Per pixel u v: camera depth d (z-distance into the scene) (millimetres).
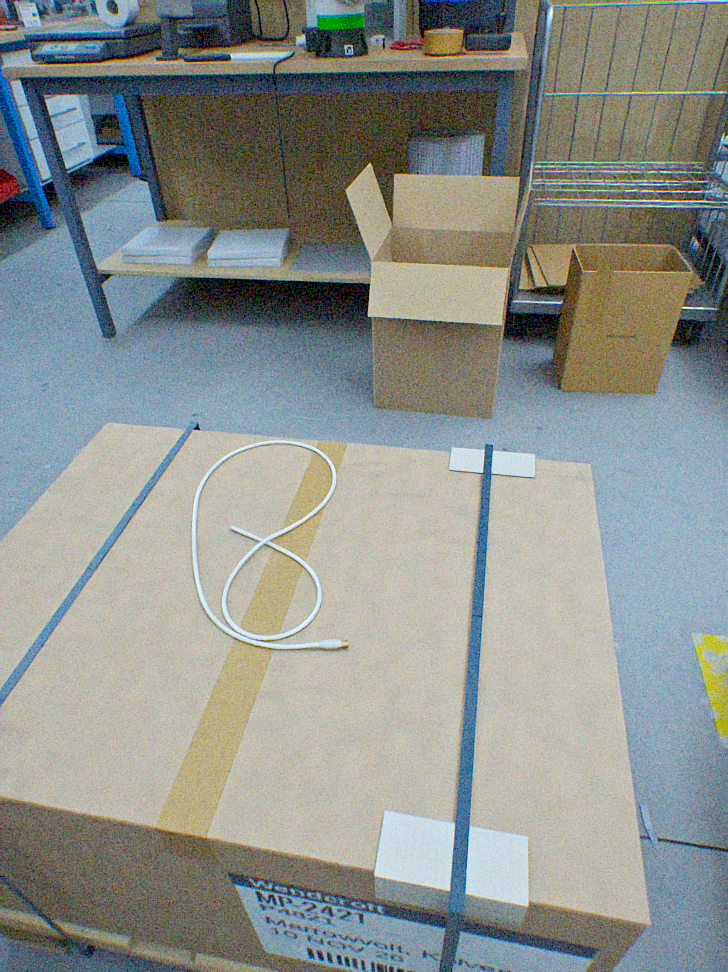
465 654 665
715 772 1106
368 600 725
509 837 521
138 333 2526
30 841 634
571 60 2277
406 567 763
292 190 2732
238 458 944
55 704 635
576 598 718
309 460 934
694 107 2304
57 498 885
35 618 721
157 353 2388
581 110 2369
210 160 2711
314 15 1911
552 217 2624
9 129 3274
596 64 2272
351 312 2613
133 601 736
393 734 598
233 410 2063
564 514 826
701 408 1983
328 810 547
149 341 2468
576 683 634
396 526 819
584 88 2324
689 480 1716
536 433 1908
